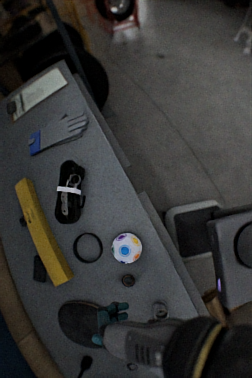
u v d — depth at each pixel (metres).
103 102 1.326
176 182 1.266
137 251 0.286
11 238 0.390
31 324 0.327
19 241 0.384
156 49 1.765
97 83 1.094
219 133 1.317
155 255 0.331
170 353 0.065
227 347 0.051
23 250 0.376
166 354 0.068
